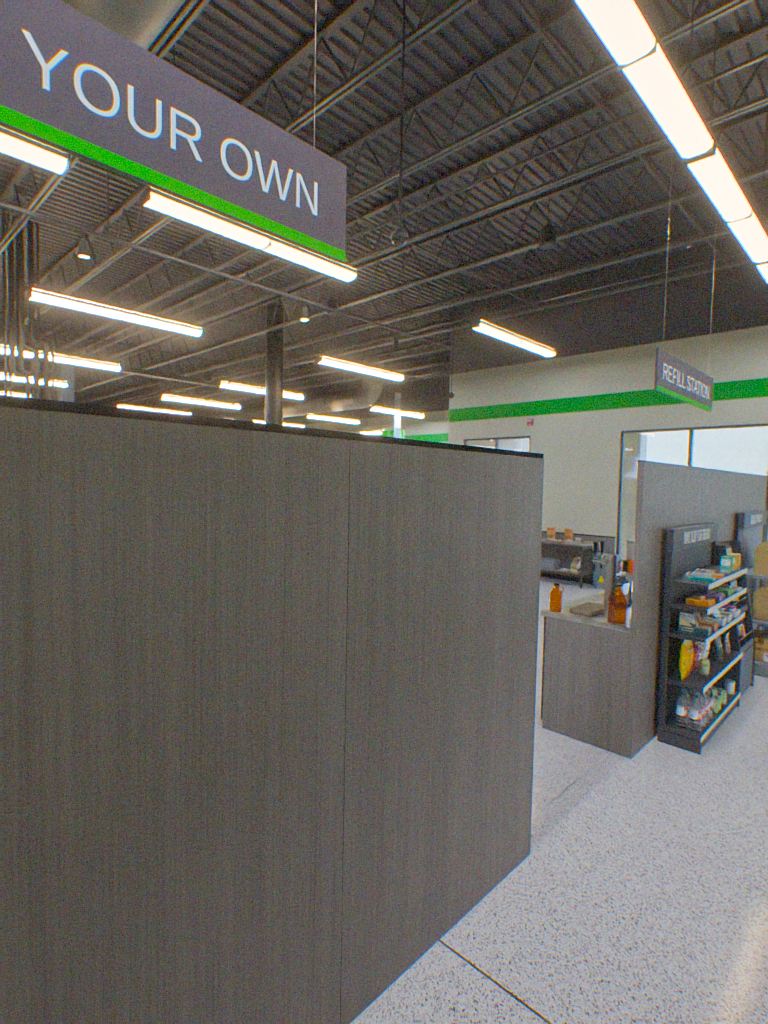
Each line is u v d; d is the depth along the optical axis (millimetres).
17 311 8609
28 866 1140
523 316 11327
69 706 1181
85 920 1227
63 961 1198
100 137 1477
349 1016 1858
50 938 1177
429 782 2113
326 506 1671
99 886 1245
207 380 14863
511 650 2508
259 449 1490
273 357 12507
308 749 1669
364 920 1888
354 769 1815
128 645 1264
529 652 2630
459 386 12495
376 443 1812
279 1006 1638
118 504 1233
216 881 1462
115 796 1260
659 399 9532
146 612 1290
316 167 1998
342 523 1722
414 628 2002
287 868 1633
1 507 1074
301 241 1966
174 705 1352
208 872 1443
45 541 1132
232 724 1473
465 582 2219
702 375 5666
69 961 1207
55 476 1139
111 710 1244
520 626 2556
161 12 3137
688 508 4387
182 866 1389
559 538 10883
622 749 3758
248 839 1529
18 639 1106
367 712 1846
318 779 1704
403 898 2035
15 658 1104
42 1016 1173
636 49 2986
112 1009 1280
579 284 10483
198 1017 1444
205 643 1404
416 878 2085
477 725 2336
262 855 1566
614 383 10066
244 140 1784
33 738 1135
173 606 1337
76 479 1168
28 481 1105
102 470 1205
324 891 1746
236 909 1512
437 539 2073
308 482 1617
